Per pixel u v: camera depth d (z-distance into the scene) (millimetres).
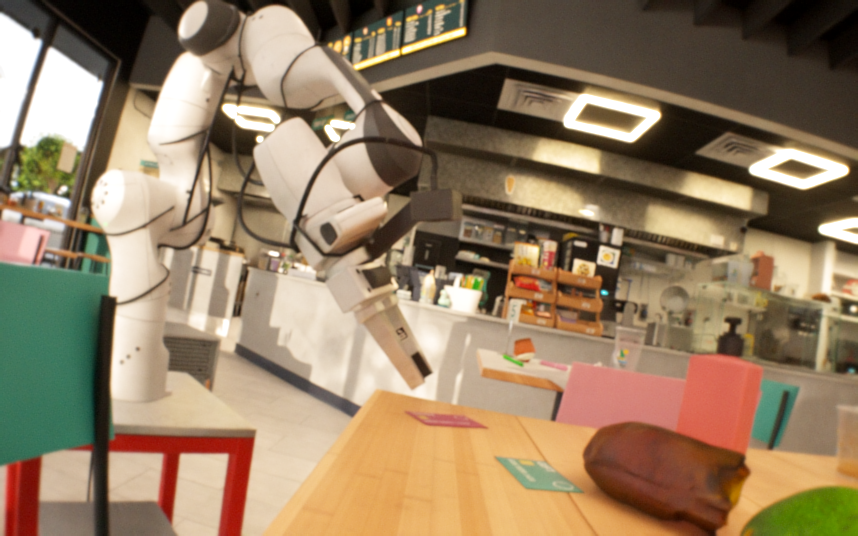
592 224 6017
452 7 3704
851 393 3160
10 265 455
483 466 443
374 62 4386
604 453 404
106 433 561
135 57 5352
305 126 622
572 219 6029
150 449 733
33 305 485
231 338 5968
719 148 4187
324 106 5212
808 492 243
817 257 6116
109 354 569
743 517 379
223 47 808
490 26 3490
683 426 594
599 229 6040
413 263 6362
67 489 1477
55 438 497
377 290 599
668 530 338
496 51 3433
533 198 5262
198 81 865
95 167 5106
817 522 222
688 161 4611
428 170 5306
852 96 3367
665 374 3210
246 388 3672
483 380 3233
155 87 5381
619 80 3411
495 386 3228
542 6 3458
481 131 4937
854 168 3663
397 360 584
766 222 5887
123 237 807
